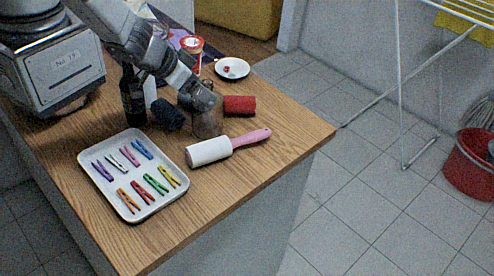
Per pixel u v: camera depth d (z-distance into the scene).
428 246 1.768
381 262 1.693
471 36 1.737
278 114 1.007
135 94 0.766
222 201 0.792
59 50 0.804
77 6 0.544
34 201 1.805
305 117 1.005
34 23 0.761
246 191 0.815
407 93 2.440
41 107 0.834
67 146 0.875
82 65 0.875
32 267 1.573
